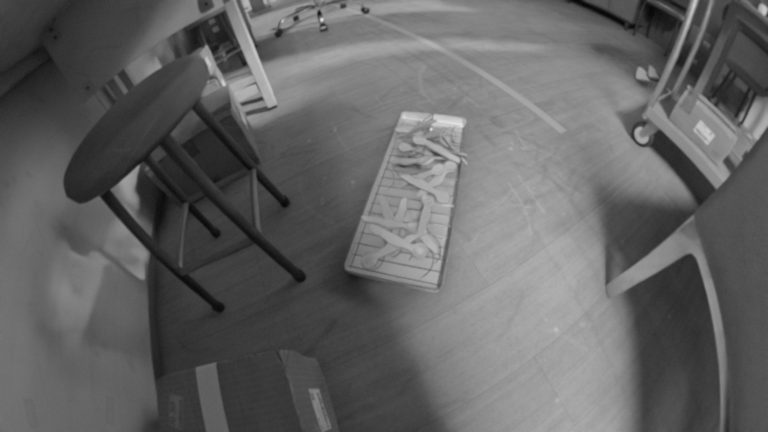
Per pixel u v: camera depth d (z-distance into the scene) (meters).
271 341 0.524
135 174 0.691
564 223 0.582
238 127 0.684
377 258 0.579
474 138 0.767
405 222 0.621
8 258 0.156
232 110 0.662
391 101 0.916
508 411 0.397
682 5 0.871
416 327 0.511
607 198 0.601
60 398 0.174
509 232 0.592
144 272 0.602
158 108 0.216
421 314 0.523
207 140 0.654
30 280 0.203
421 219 0.599
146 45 0.350
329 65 1.168
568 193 0.626
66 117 0.359
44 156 0.281
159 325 0.561
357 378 0.470
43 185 0.276
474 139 0.765
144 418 0.351
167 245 0.705
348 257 0.588
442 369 0.461
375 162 0.756
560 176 0.658
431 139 0.742
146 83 0.278
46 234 0.271
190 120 0.678
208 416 0.298
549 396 0.394
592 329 0.442
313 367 0.453
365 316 0.535
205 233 0.705
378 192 0.692
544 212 0.606
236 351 0.516
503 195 0.647
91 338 0.320
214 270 0.634
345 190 0.715
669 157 0.652
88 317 0.335
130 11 0.271
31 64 0.169
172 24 0.353
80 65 0.267
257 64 0.829
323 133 0.861
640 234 0.528
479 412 0.406
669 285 0.438
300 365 0.393
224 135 0.450
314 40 1.443
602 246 0.534
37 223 0.248
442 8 1.615
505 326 0.485
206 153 0.681
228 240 0.679
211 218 0.733
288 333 0.530
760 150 0.088
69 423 0.164
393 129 0.826
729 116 0.449
